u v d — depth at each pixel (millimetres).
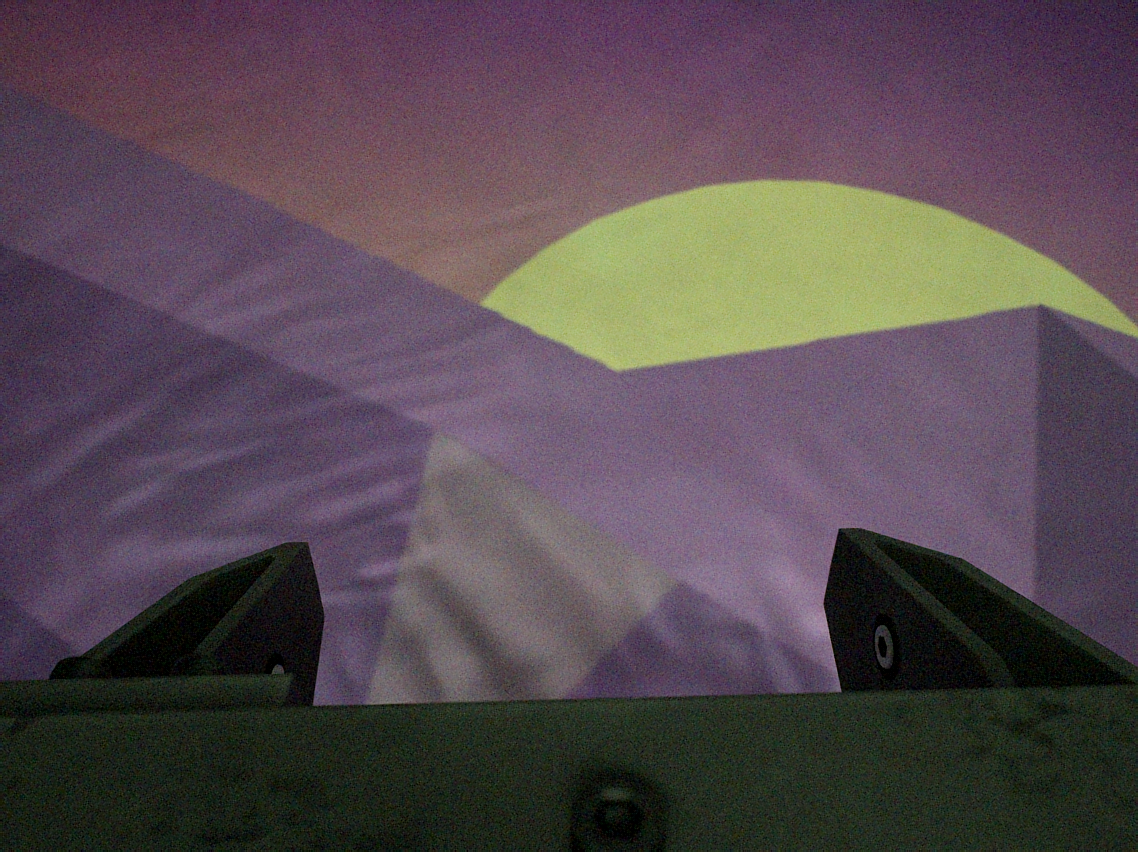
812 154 420
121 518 347
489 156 421
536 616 330
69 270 395
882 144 422
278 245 400
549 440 360
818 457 356
